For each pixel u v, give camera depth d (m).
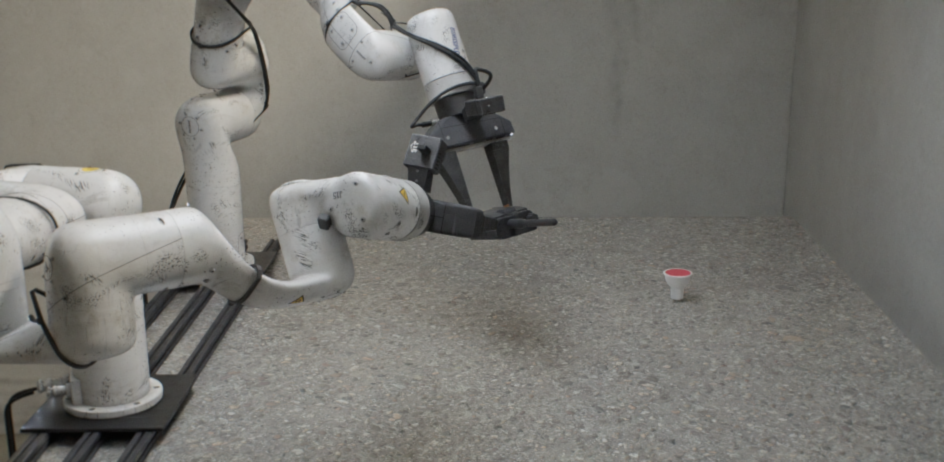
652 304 2.043
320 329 1.930
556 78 3.315
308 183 1.354
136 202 1.511
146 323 1.939
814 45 3.082
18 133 3.377
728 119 3.343
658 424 1.572
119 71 3.324
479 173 3.395
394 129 3.361
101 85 3.335
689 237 2.452
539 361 1.790
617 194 3.409
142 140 3.379
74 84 3.336
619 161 3.381
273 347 1.853
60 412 1.558
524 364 1.779
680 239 2.438
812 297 2.076
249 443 1.524
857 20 2.709
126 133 3.374
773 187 3.398
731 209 3.418
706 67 3.302
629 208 3.420
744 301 2.057
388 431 1.555
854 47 2.731
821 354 1.814
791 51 3.287
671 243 2.410
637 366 1.769
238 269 1.276
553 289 2.125
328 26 1.787
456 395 1.668
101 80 3.331
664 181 3.396
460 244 2.410
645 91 3.323
